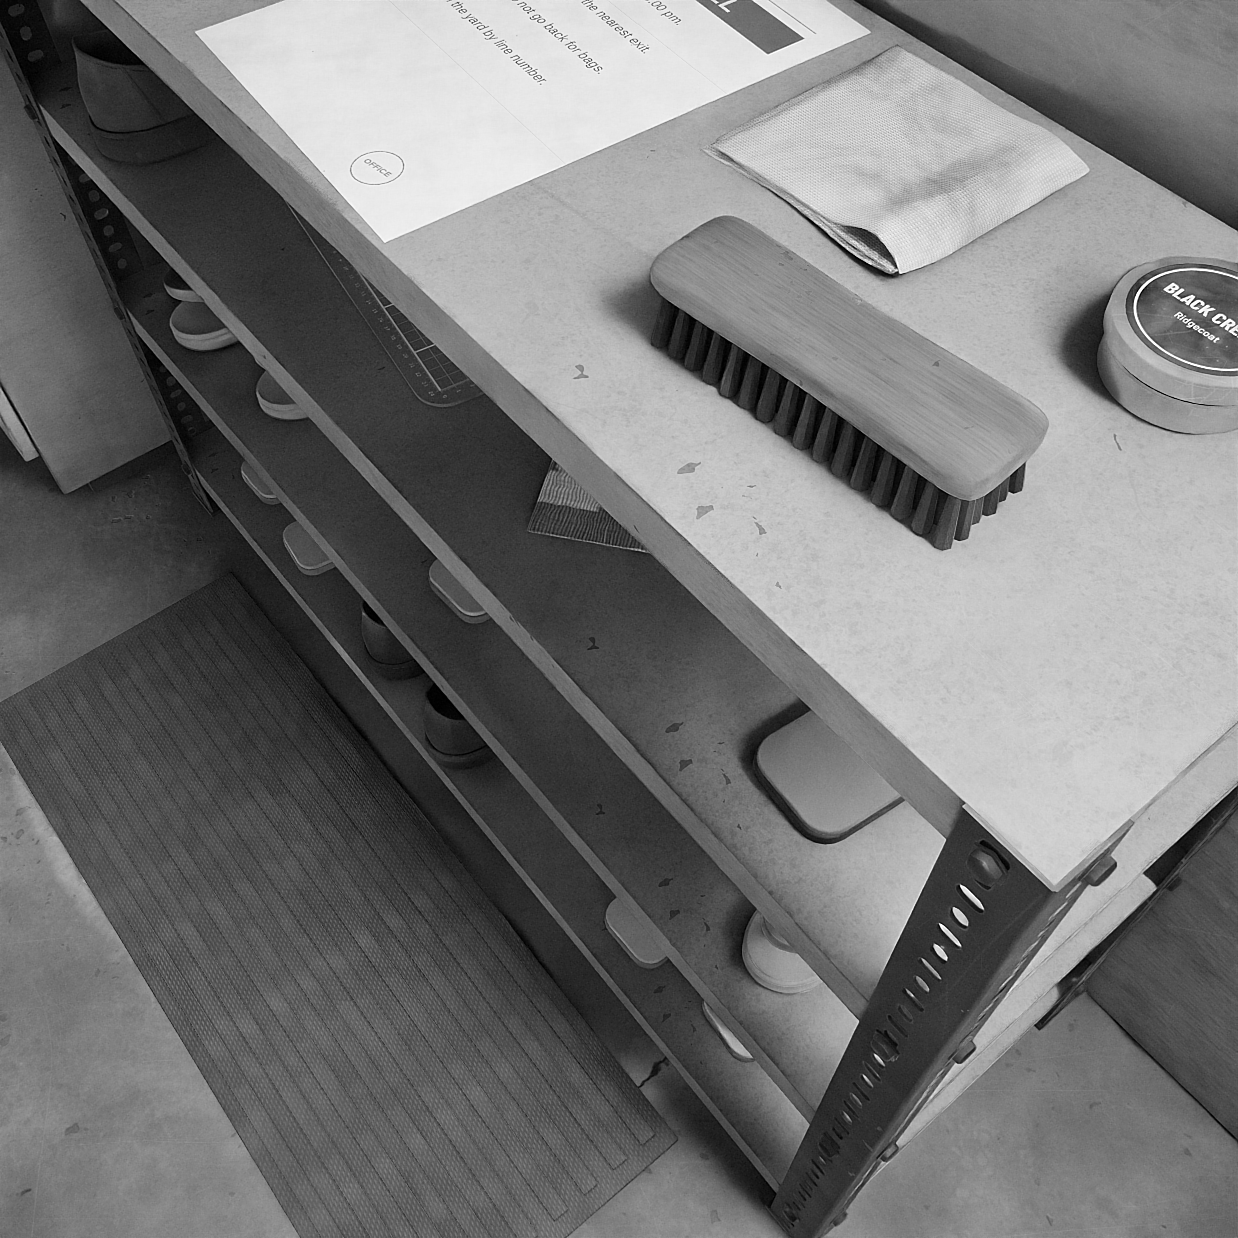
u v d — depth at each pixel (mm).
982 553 488
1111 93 624
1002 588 479
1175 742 441
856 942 619
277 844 1198
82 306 1267
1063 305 566
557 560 751
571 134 637
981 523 496
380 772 1240
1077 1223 1016
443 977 1124
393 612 986
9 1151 1050
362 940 1143
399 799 1224
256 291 883
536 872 1100
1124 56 608
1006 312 563
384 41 683
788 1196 946
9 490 1450
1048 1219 1017
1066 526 495
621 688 701
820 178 608
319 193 612
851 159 616
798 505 502
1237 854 854
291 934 1149
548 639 719
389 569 1010
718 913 847
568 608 731
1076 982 1012
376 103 652
